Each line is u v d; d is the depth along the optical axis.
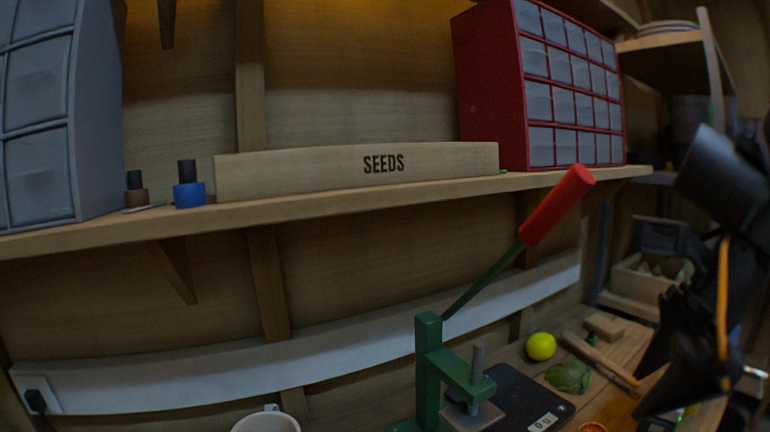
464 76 0.543
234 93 0.456
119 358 0.397
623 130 0.597
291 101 0.496
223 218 0.256
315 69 0.504
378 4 0.532
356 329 0.546
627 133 0.926
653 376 0.477
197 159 0.446
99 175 0.274
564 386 0.529
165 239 0.299
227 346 0.472
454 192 0.353
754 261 0.116
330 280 0.563
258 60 0.429
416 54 0.579
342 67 0.523
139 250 0.420
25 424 0.277
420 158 0.366
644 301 0.749
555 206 0.259
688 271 0.781
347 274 0.576
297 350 0.505
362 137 0.555
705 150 0.145
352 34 0.521
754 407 0.727
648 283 0.737
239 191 0.289
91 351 0.386
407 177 0.362
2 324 0.294
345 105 0.535
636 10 1.046
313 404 0.579
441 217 0.647
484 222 0.699
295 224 0.525
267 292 0.479
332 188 0.327
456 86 0.568
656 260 0.906
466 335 0.725
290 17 0.472
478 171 0.405
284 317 0.495
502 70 0.459
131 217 0.234
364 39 0.532
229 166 0.282
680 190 0.173
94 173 0.261
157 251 0.280
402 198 0.326
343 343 0.539
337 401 0.601
